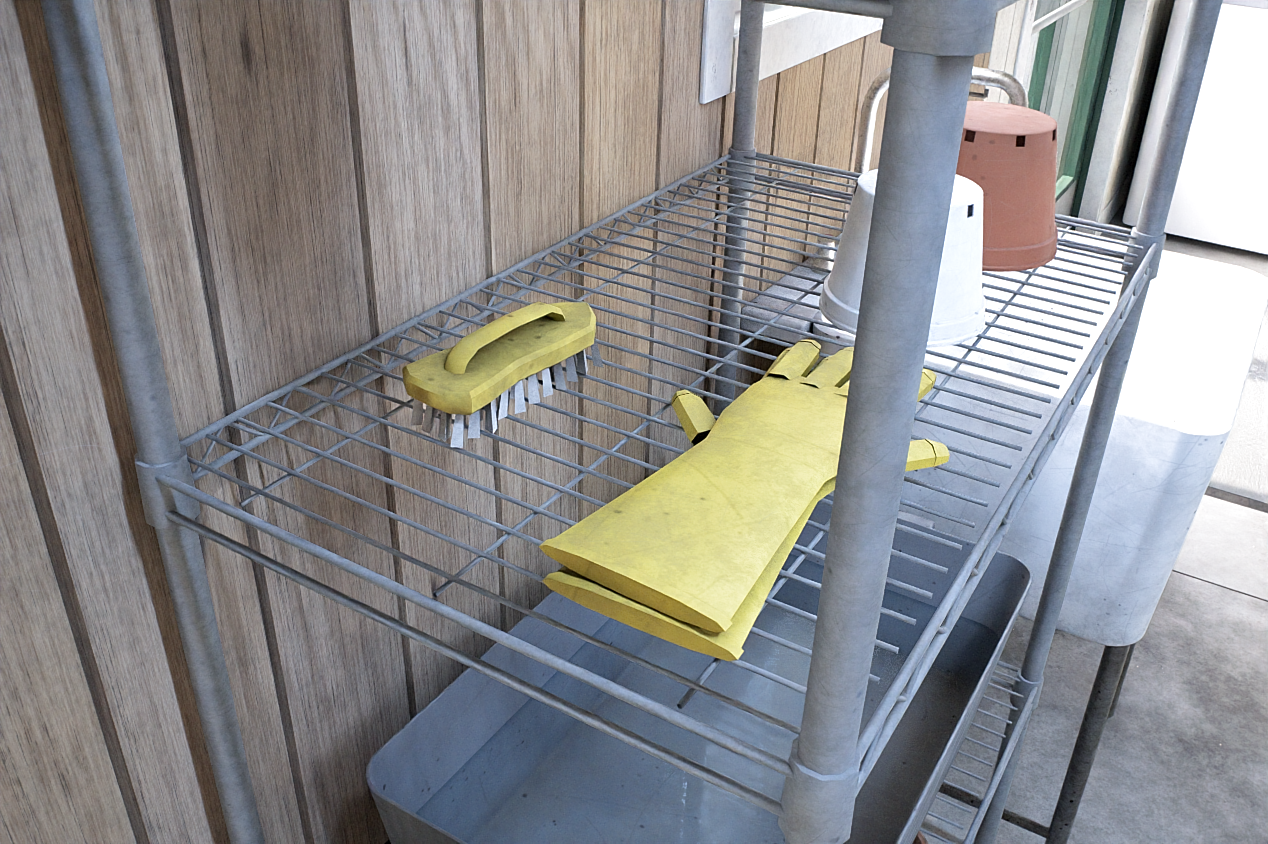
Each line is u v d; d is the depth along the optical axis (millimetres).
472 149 893
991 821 1448
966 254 823
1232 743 1948
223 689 762
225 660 815
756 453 648
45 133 584
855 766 476
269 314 758
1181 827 1787
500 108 908
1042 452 741
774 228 1467
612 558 564
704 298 1344
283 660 871
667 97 1133
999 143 933
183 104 654
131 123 626
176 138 655
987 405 1316
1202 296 1651
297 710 903
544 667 1122
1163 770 1892
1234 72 3731
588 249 992
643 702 515
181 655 776
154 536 726
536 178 979
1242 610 2267
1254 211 3876
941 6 314
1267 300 1518
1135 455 1245
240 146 697
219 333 729
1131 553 1305
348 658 942
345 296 817
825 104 1497
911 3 318
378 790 925
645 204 1093
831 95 1506
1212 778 1877
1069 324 1771
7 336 598
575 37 969
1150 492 1256
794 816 486
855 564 417
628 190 1120
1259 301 1515
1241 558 2422
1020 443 1316
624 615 557
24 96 568
